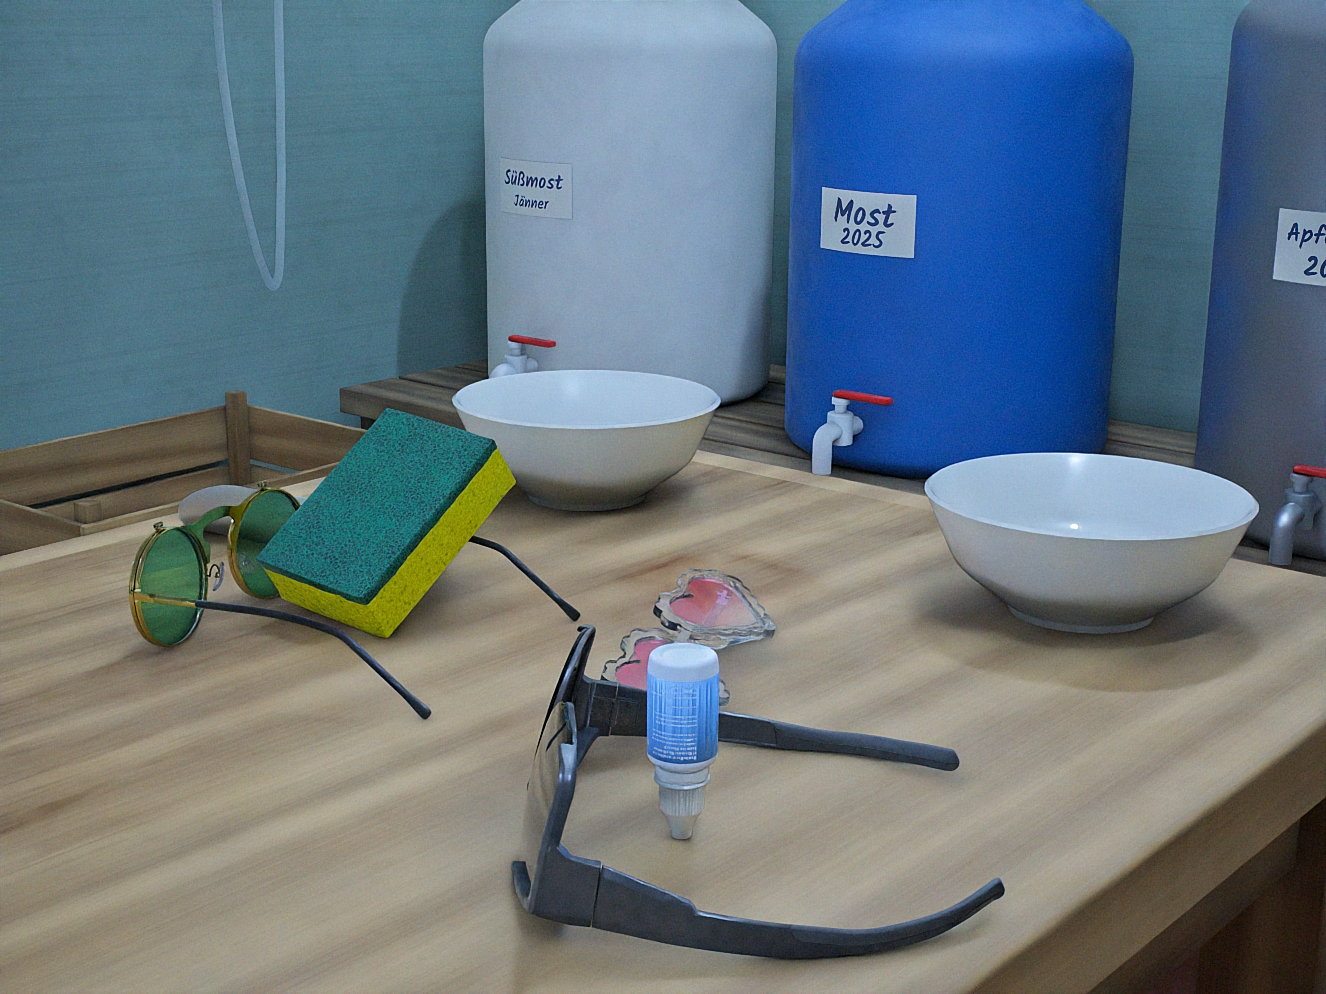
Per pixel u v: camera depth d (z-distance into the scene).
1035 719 0.764
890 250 2.167
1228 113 1.981
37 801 0.680
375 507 0.865
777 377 2.802
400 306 2.888
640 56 2.412
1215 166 2.403
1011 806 0.683
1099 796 0.692
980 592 0.921
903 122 2.127
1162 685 0.802
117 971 0.565
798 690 0.792
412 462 0.878
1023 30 2.110
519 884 0.601
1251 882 0.863
